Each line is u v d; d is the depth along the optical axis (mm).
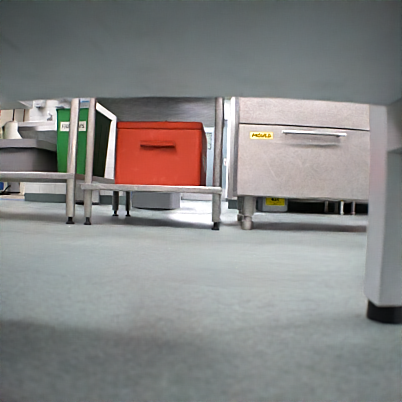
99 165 1702
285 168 1349
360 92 303
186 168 1456
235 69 268
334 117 1338
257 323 357
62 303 389
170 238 1059
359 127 1334
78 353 265
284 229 1487
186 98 1411
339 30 189
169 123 1457
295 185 1348
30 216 1682
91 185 1362
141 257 720
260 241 1055
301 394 216
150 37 212
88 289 457
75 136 1371
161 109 1608
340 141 1338
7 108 1953
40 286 451
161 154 1459
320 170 1343
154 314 375
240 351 287
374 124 371
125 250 799
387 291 343
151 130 1460
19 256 647
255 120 1352
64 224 1354
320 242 1060
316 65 248
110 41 217
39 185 3969
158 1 168
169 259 711
